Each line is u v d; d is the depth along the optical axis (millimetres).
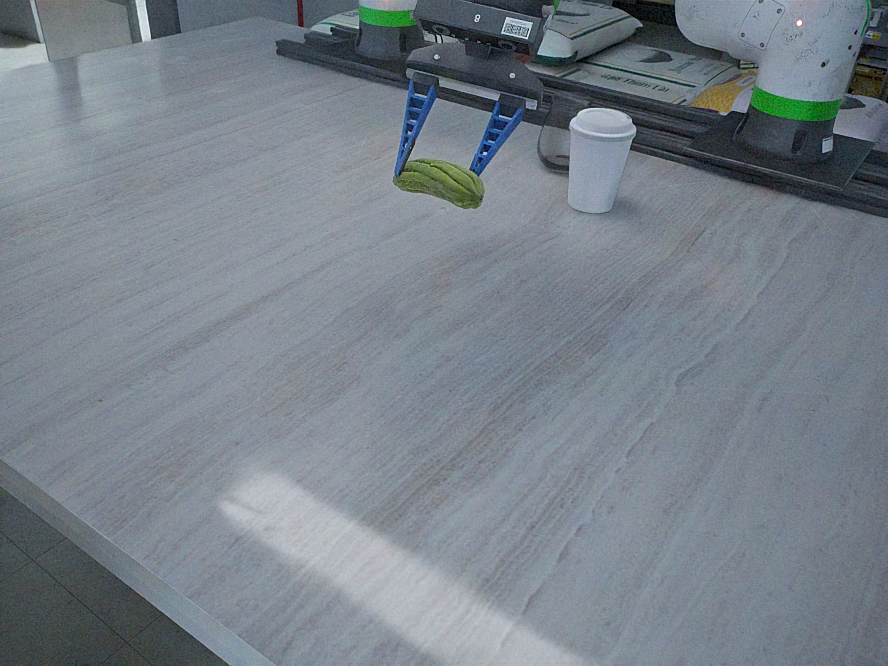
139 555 613
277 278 967
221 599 584
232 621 569
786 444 756
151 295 922
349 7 3833
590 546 641
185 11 3111
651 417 780
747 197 1235
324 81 1626
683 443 750
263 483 682
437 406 779
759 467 728
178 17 3082
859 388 835
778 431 771
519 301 949
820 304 975
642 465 722
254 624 568
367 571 610
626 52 3088
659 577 619
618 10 3133
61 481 674
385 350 853
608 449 738
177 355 828
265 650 551
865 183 1271
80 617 1487
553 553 633
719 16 1270
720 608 597
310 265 997
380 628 569
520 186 1231
